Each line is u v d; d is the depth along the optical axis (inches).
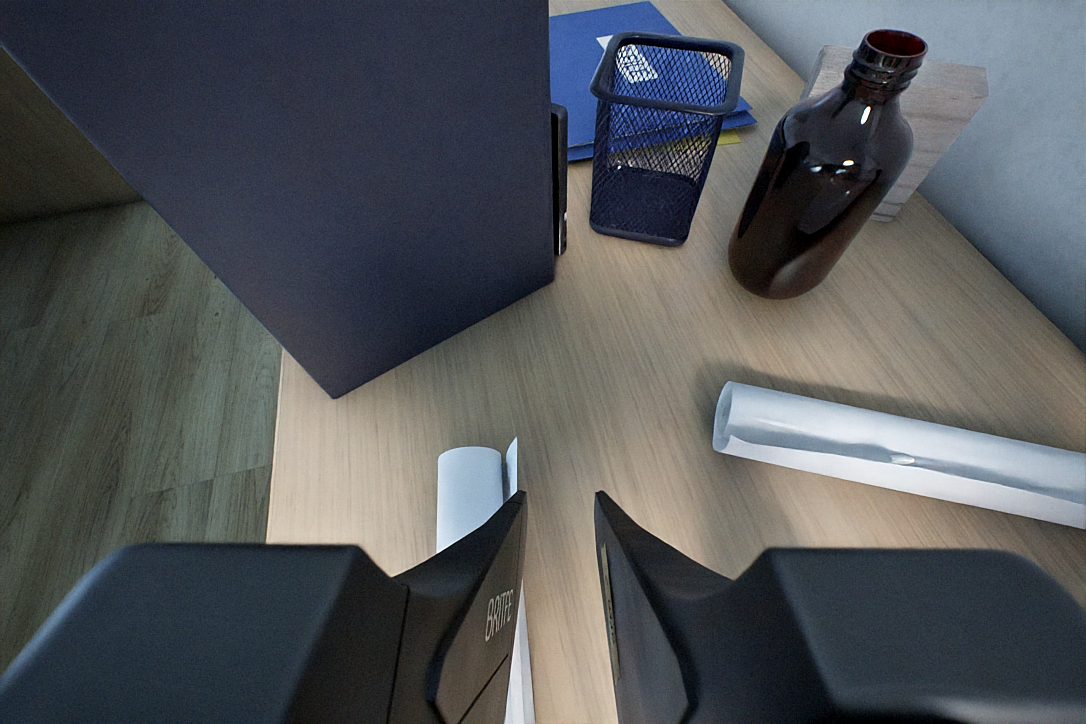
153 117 5.12
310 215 6.95
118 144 5.10
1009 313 11.19
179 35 4.79
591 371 10.58
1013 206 11.84
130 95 4.89
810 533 8.61
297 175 6.44
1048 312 11.59
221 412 49.86
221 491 45.25
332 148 6.46
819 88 10.90
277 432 9.94
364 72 6.03
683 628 2.14
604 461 9.44
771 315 11.31
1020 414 9.79
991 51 11.60
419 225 8.25
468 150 7.76
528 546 8.60
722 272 12.09
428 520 8.89
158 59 4.82
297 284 7.65
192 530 43.34
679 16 19.91
